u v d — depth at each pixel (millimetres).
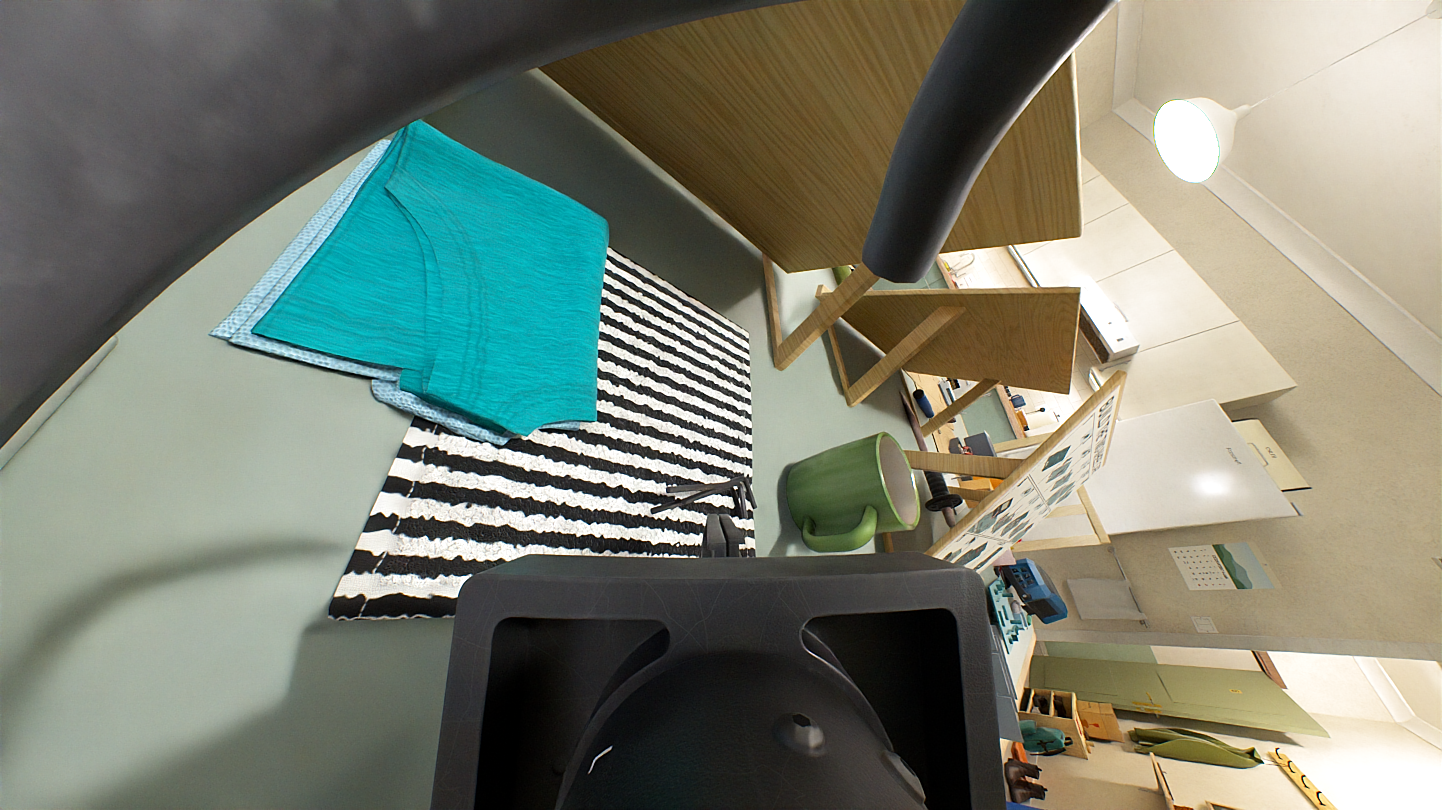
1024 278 2813
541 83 271
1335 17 1184
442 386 133
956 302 394
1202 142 1373
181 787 74
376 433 128
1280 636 1497
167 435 91
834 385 478
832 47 180
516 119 237
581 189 261
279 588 97
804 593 59
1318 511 1508
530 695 63
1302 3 1255
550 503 164
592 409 183
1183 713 2645
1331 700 2567
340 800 90
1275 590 1543
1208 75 1794
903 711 67
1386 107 1172
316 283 121
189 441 94
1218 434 1472
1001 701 478
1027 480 334
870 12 157
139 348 92
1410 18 1011
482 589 55
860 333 670
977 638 59
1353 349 1537
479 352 149
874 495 246
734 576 61
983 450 1122
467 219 167
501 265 170
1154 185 2294
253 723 85
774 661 53
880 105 202
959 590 61
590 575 58
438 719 111
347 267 130
